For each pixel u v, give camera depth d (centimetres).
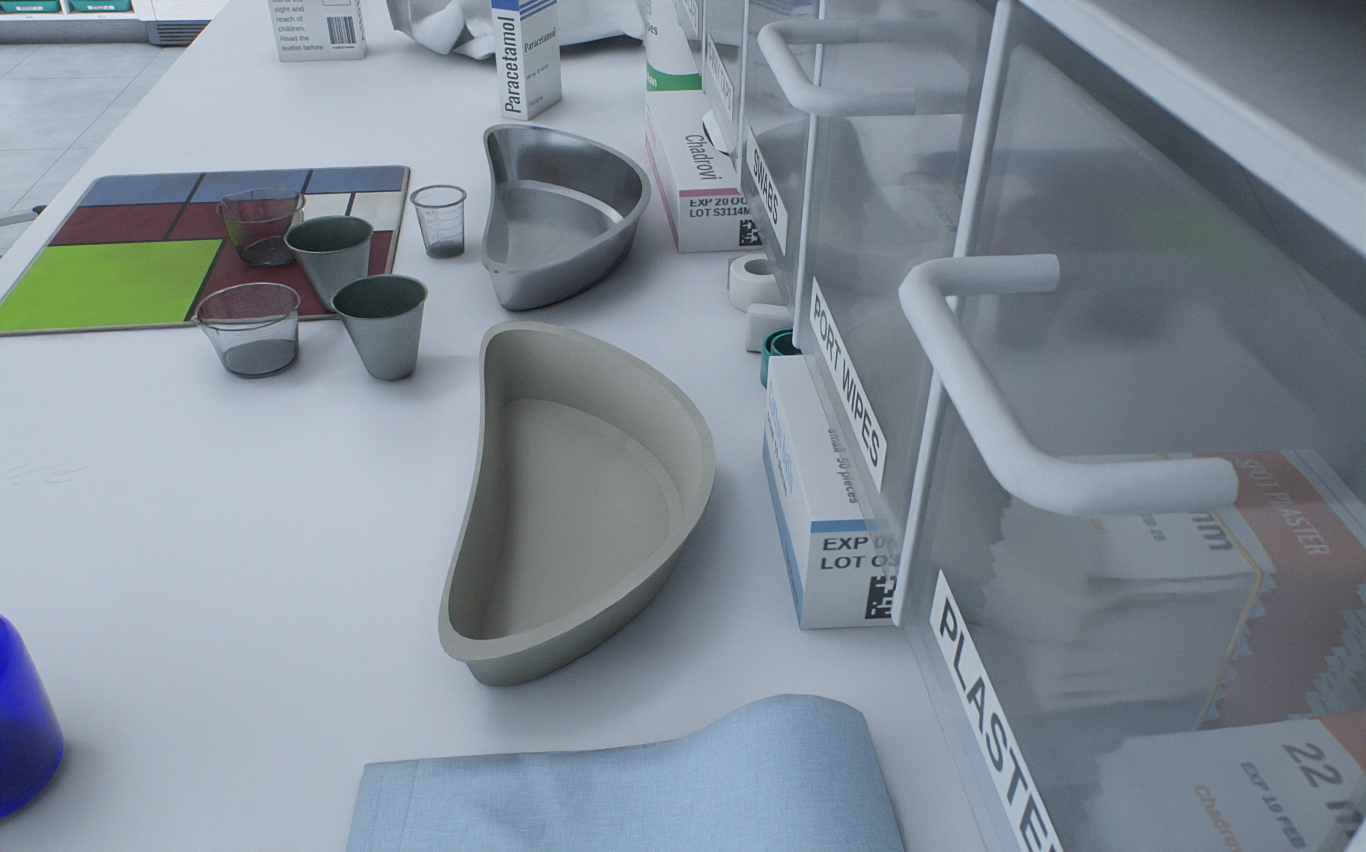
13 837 39.8
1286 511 23.2
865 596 48.0
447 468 58.1
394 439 60.1
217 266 75.8
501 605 49.4
